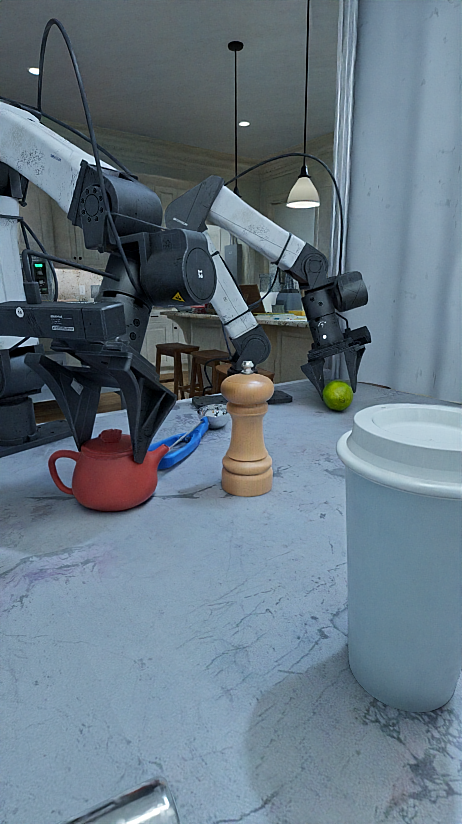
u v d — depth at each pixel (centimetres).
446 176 82.3
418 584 20.1
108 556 37.2
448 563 19.3
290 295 339.6
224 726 22.4
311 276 79.2
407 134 87.0
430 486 17.9
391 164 91.4
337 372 110.1
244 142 558.5
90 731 22.1
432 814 18.2
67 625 29.4
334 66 364.0
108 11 286.9
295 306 343.1
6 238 54.9
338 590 32.7
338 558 36.7
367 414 23.2
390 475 18.9
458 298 83.5
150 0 276.4
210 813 18.4
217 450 61.9
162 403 45.9
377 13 86.8
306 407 84.1
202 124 495.6
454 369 86.7
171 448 59.7
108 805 16.4
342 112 93.4
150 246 41.2
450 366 86.9
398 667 22.2
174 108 450.0
